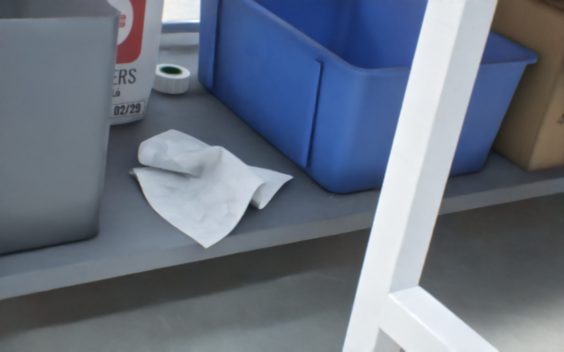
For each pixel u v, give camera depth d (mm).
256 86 1264
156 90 1359
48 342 1112
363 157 1153
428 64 828
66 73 884
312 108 1151
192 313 1204
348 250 1402
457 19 794
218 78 1347
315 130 1165
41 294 1189
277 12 1445
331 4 1495
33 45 854
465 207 1243
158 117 1280
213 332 1177
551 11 1255
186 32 1521
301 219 1101
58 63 875
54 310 1165
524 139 1317
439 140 851
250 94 1281
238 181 1047
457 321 891
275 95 1228
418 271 925
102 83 909
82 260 956
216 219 1044
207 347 1150
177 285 1252
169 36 1561
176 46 1526
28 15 1094
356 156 1145
